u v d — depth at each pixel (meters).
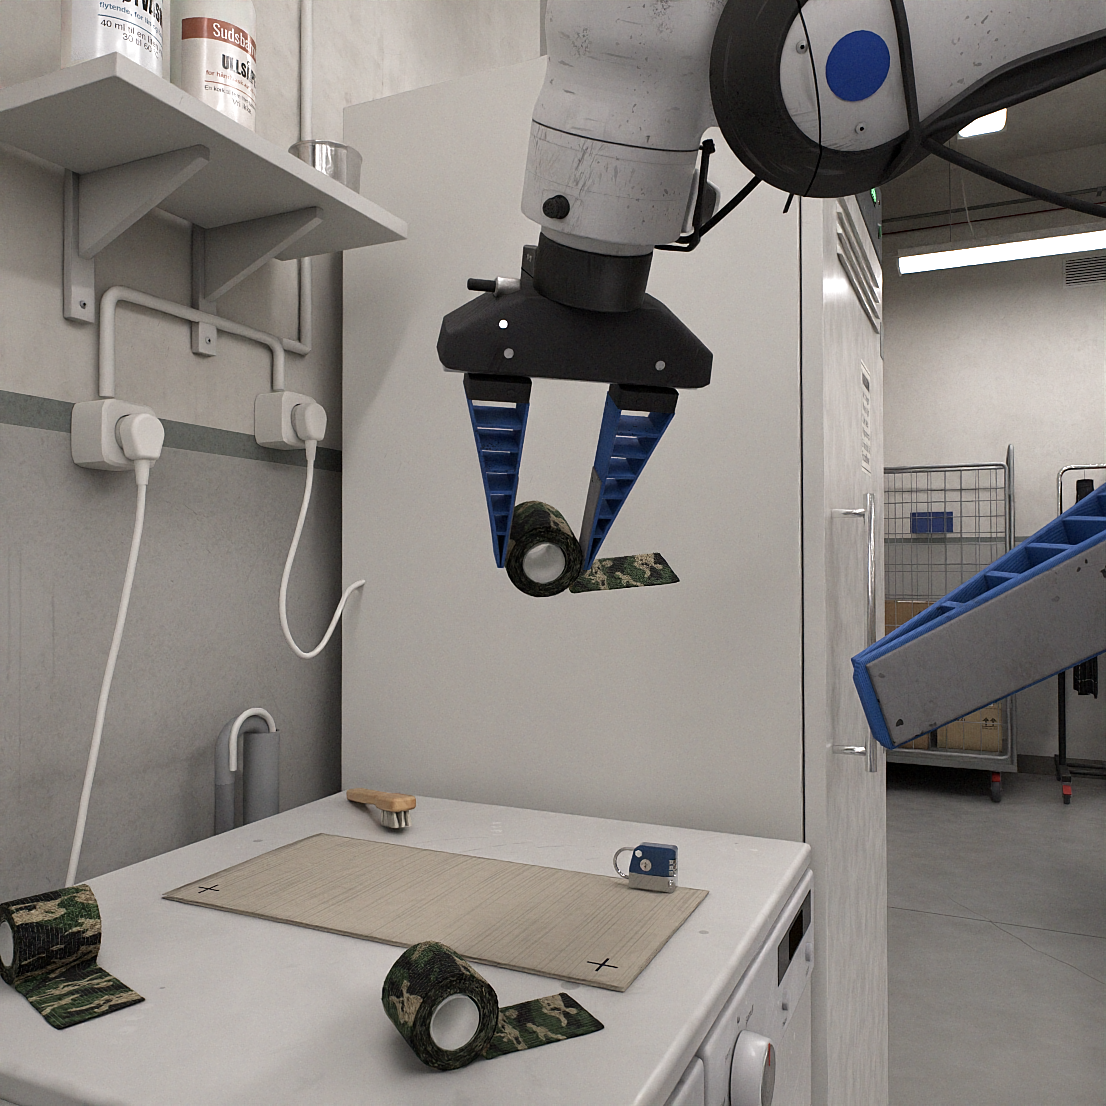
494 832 0.944
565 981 0.605
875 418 1.390
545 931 0.678
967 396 5.186
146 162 0.866
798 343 0.966
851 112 0.354
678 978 0.609
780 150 0.373
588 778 1.057
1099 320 4.922
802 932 0.844
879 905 1.382
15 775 0.855
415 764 1.155
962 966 2.607
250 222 1.022
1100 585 0.198
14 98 0.773
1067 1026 2.266
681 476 1.016
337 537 1.280
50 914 0.608
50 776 0.887
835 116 0.356
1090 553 0.197
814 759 0.953
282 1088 0.481
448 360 0.516
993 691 0.193
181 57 0.911
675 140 0.455
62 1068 0.501
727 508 0.994
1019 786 4.734
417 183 1.166
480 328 0.508
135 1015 0.560
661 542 1.024
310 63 1.212
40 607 0.879
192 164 0.844
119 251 0.962
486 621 1.115
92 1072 0.497
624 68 0.433
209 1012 0.563
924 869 3.441
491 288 0.513
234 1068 0.501
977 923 2.920
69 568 0.907
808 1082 0.892
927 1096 1.968
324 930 0.688
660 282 1.029
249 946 0.661
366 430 1.194
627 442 0.591
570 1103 0.467
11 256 0.856
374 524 1.186
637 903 0.734
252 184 0.928
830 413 0.994
